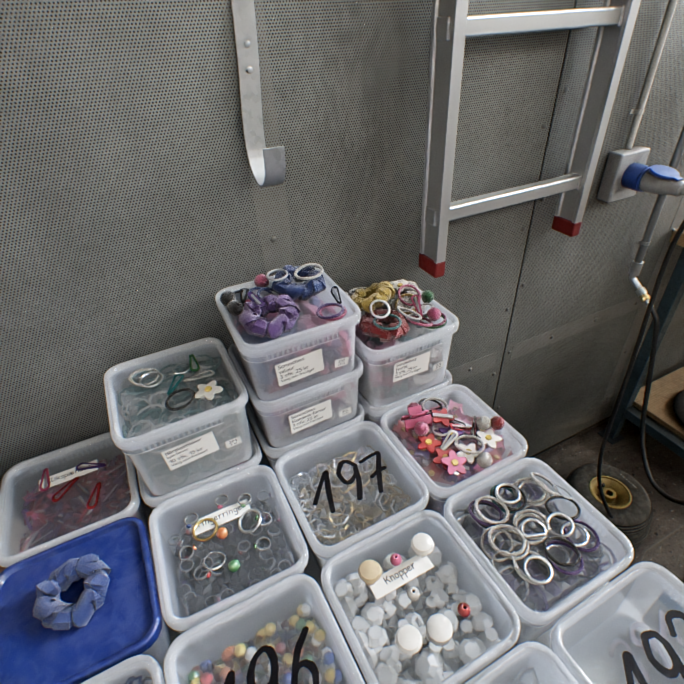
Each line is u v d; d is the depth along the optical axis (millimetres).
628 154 1060
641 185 1062
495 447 761
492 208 927
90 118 597
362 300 812
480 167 931
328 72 702
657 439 1655
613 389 1797
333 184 802
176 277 760
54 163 604
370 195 848
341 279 917
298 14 644
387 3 690
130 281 729
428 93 780
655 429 1652
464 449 744
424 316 843
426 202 885
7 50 529
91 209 652
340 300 736
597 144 948
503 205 937
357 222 865
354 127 766
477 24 713
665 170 1028
